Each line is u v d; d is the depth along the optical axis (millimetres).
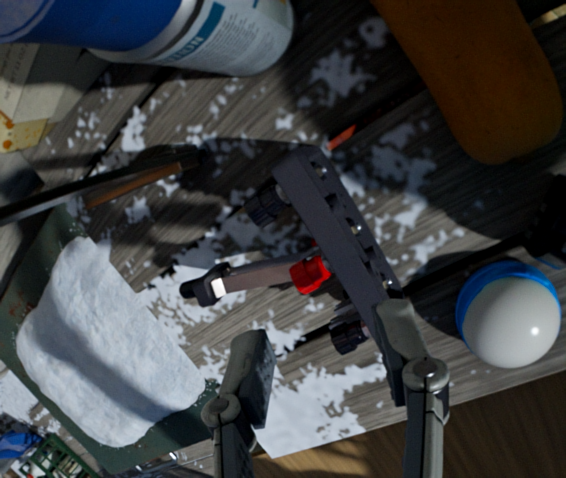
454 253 188
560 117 105
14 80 138
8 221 112
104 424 729
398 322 109
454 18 90
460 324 191
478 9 85
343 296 229
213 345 290
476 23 88
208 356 299
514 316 162
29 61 130
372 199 186
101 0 60
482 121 114
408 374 92
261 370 123
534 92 98
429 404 85
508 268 169
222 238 231
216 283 199
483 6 84
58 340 614
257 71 154
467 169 158
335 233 146
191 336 292
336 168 182
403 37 109
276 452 343
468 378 231
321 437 311
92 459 2154
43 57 133
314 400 289
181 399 611
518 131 110
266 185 203
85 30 68
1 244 662
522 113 104
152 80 179
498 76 98
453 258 189
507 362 179
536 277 160
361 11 127
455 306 200
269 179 198
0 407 2209
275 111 172
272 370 137
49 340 624
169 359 564
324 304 237
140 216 239
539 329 160
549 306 157
